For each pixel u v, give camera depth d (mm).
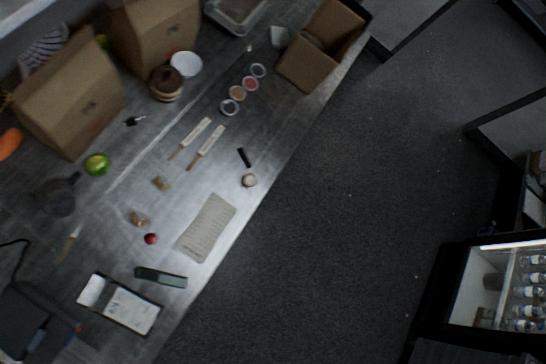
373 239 2210
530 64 3863
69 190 655
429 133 2752
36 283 830
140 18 728
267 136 1240
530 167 2432
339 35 1405
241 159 1171
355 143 2444
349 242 2141
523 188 2337
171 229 1010
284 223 2036
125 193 1000
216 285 1776
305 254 2011
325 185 2230
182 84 882
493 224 2629
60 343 712
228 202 1101
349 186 2293
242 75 1298
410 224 2358
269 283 1876
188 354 1603
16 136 727
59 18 182
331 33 1419
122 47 857
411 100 2816
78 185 771
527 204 2269
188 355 1601
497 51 3651
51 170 761
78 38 589
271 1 1132
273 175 1192
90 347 761
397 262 2210
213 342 1665
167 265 969
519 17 4231
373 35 2701
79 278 874
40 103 578
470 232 2534
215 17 1026
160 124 896
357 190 2304
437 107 2905
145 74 891
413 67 2982
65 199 642
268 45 1397
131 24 739
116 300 880
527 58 3887
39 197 668
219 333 1691
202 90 976
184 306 944
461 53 3349
